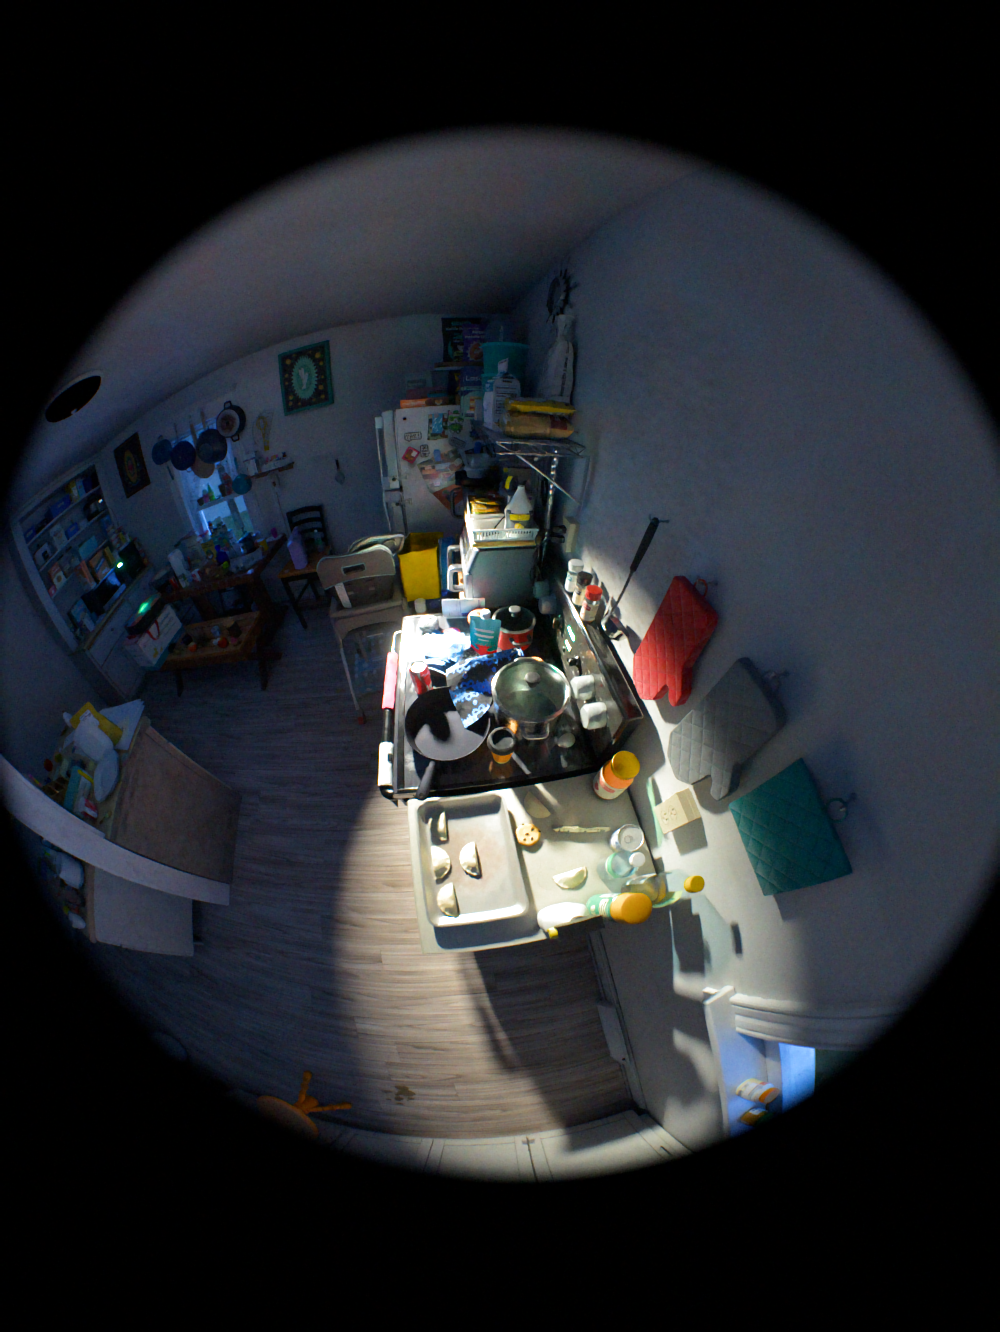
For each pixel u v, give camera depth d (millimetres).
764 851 311
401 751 853
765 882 292
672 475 509
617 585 808
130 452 918
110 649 1231
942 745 96
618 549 775
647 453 566
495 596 1261
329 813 1444
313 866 1210
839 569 232
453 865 645
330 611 1449
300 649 2297
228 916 826
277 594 2638
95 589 1000
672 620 534
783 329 154
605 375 624
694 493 464
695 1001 361
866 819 178
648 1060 395
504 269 668
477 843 691
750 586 386
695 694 541
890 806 149
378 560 1361
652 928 632
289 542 1924
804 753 297
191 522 1758
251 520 2019
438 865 629
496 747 771
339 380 1481
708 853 474
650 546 634
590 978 932
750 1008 199
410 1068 471
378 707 1987
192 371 716
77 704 881
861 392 111
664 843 633
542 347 988
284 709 1880
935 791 92
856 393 118
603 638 866
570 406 663
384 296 835
